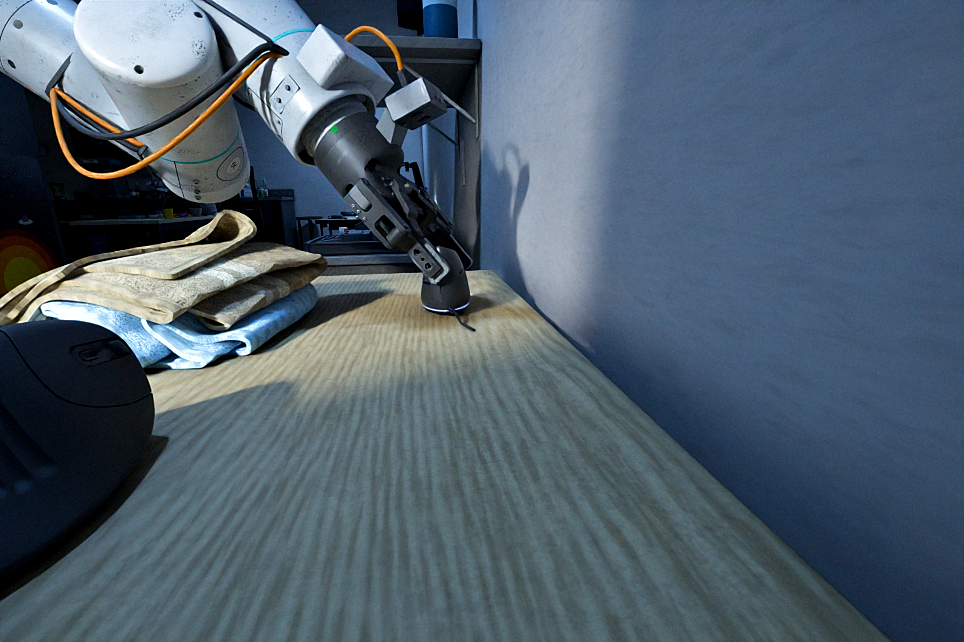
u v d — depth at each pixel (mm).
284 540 153
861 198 140
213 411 249
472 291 557
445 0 844
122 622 124
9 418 157
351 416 241
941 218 119
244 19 400
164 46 371
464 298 439
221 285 347
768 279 179
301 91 400
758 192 182
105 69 359
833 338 152
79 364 186
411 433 222
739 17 187
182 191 521
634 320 294
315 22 3970
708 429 222
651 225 266
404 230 387
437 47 828
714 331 214
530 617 124
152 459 203
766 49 174
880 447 138
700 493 174
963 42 112
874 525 141
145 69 363
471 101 1021
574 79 378
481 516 163
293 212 6088
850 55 141
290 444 214
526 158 552
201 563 144
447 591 132
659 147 253
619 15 293
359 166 411
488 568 140
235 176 529
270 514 166
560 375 291
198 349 323
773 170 174
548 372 296
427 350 343
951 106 116
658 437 215
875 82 134
